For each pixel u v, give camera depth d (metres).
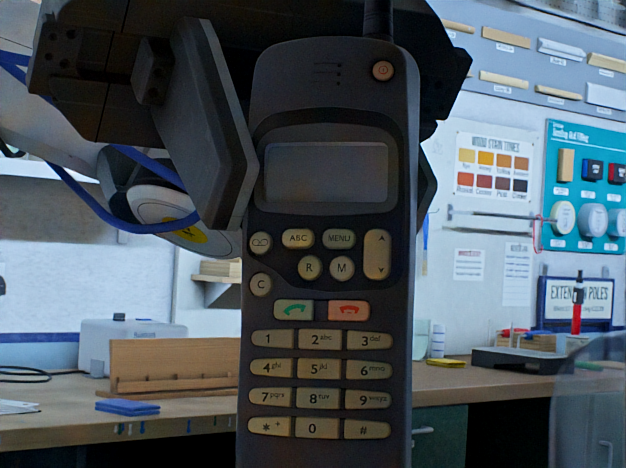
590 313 4.267
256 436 0.280
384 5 0.292
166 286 3.015
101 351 2.666
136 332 2.614
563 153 4.109
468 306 3.807
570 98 4.148
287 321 0.281
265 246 0.284
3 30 0.722
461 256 3.773
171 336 2.680
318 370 0.277
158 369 2.415
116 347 2.351
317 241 0.282
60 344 2.809
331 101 0.284
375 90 0.283
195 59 0.305
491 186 3.863
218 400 2.417
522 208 3.982
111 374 2.342
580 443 3.328
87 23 0.313
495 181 3.877
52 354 2.796
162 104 0.323
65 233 2.807
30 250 2.745
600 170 4.261
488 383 3.015
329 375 0.277
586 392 3.268
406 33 0.344
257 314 0.284
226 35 0.328
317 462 0.276
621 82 4.381
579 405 3.336
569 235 4.191
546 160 4.081
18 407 2.100
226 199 0.284
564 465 3.362
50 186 2.775
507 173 3.919
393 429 0.275
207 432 2.219
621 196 4.409
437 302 3.702
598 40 4.268
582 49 4.202
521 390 3.064
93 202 0.753
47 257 2.777
